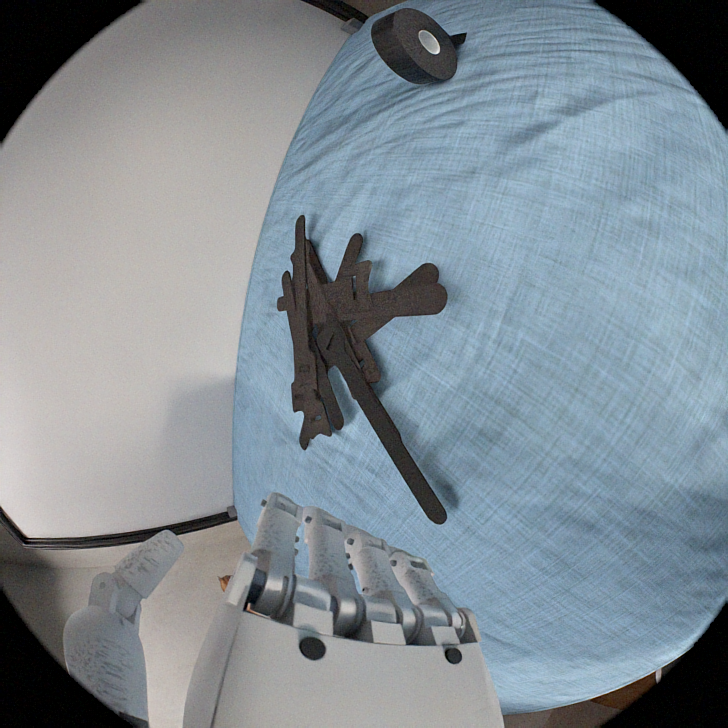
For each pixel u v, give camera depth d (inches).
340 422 8.90
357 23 6.62
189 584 28.03
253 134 10.77
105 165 5.82
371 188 7.96
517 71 3.21
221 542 39.11
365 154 8.02
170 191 9.81
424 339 7.00
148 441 16.27
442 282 6.46
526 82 3.24
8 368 4.75
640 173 2.21
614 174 2.75
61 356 8.63
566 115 2.97
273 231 13.69
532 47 2.29
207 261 13.89
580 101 2.45
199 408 18.69
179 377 16.30
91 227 7.27
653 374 2.95
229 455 23.32
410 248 7.07
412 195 6.80
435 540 6.90
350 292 8.09
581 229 3.76
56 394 8.85
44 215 4.11
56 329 7.80
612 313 3.57
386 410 8.14
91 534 13.14
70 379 9.62
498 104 4.16
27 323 5.68
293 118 11.43
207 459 21.60
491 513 5.65
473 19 2.79
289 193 12.33
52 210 4.46
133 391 13.91
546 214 4.26
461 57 4.18
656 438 2.82
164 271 12.21
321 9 4.99
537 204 4.36
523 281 4.95
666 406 2.69
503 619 4.83
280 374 13.31
